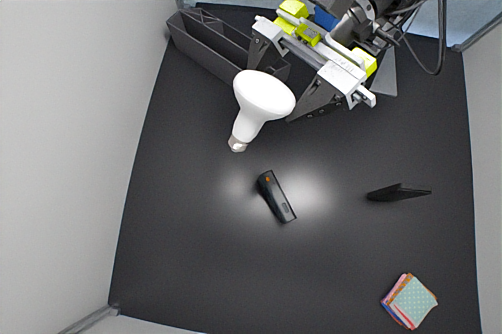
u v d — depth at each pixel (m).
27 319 0.358
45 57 0.328
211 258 0.616
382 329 0.574
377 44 0.587
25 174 0.326
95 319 0.509
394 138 0.680
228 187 0.653
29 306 0.358
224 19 0.767
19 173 0.316
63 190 0.407
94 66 0.438
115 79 0.516
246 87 0.265
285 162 0.666
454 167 0.661
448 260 0.607
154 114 0.697
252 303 0.592
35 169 0.342
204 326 0.580
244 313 0.587
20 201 0.323
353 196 0.647
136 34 0.560
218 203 0.645
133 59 0.573
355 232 0.627
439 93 0.712
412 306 0.558
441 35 0.336
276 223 0.634
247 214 0.639
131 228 0.631
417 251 0.614
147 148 0.676
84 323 0.472
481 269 0.589
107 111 0.509
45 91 0.339
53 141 0.370
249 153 0.672
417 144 0.676
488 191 0.600
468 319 0.576
